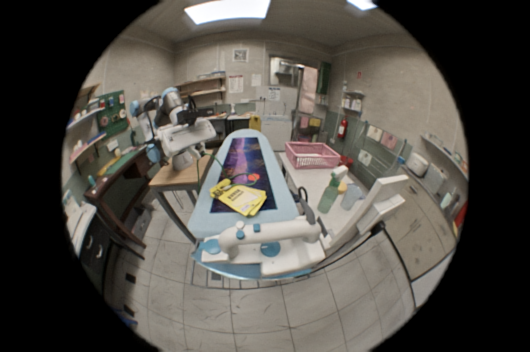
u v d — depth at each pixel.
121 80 0.412
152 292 0.393
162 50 0.854
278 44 1.580
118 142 0.731
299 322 0.410
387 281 0.457
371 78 1.066
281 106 2.498
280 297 0.608
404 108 0.712
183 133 0.287
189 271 0.699
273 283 0.708
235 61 1.744
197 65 1.627
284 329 0.371
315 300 0.554
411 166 0.652
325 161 0.701
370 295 0.428
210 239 0.190
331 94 2.270
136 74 0.629
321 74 1.965
